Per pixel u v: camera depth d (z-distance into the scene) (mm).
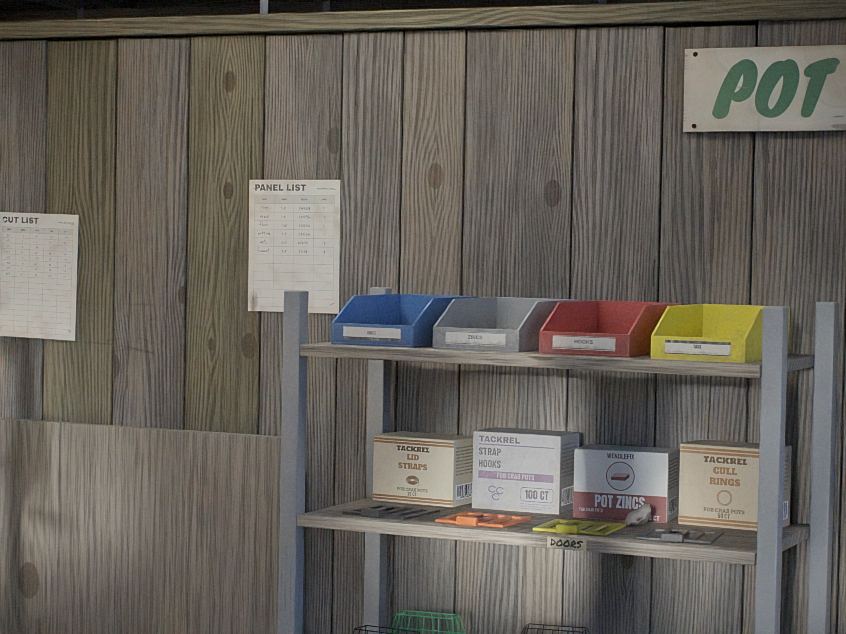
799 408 3945
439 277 4248
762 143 3962
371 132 4303
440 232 4245
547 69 4140
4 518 4649
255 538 4384
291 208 4383
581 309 3926
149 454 4487
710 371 3560
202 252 4478
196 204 4481
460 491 4077
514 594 4198
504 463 4017
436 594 4269
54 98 4626
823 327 3853
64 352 4632
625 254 4082
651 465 3893
